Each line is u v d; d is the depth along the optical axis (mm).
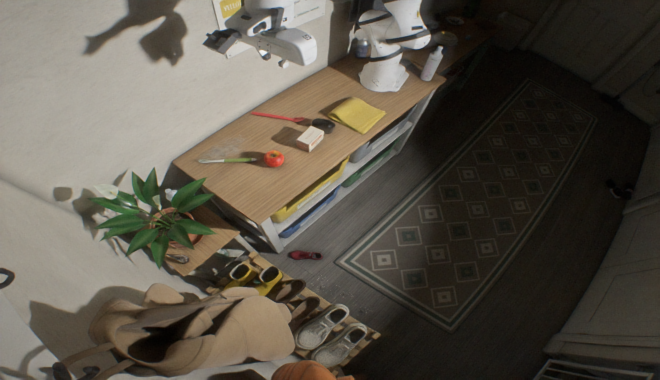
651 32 1834
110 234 847
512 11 2549
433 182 2052
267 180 1107
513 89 2534
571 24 2346
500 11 2625
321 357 1144
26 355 218
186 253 1183
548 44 2676
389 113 1274
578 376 1327
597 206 2046
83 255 659
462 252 1842
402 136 1907
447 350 1574
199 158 1134
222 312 510
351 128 1225
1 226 442
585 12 2158
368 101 1299
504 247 1867
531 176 2121
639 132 2453
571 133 2348
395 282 1744
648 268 1376
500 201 2015
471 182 2069
